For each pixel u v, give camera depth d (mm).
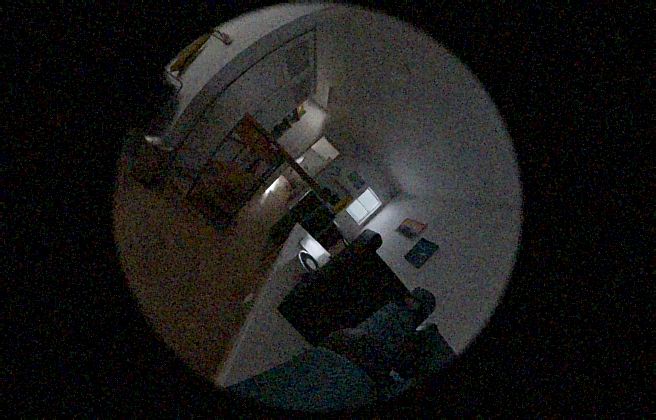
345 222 3426
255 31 509
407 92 1048
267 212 2225
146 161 464
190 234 715
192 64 526
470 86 468
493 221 796
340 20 703
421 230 1747
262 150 885
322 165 4426
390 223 2604
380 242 165
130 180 419
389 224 2607
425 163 1683
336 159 3154
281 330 160
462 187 1263
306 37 713
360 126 2441
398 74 893
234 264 902
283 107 1593
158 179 630
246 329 123
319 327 170
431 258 1278
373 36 709
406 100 1151
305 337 173
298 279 316
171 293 373
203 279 592
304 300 182
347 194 3293
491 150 639
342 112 2501
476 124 641
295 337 164
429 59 567
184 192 876
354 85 1581
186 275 511
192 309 411
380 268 161
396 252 1871
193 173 1131
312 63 1102
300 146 3095
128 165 426
